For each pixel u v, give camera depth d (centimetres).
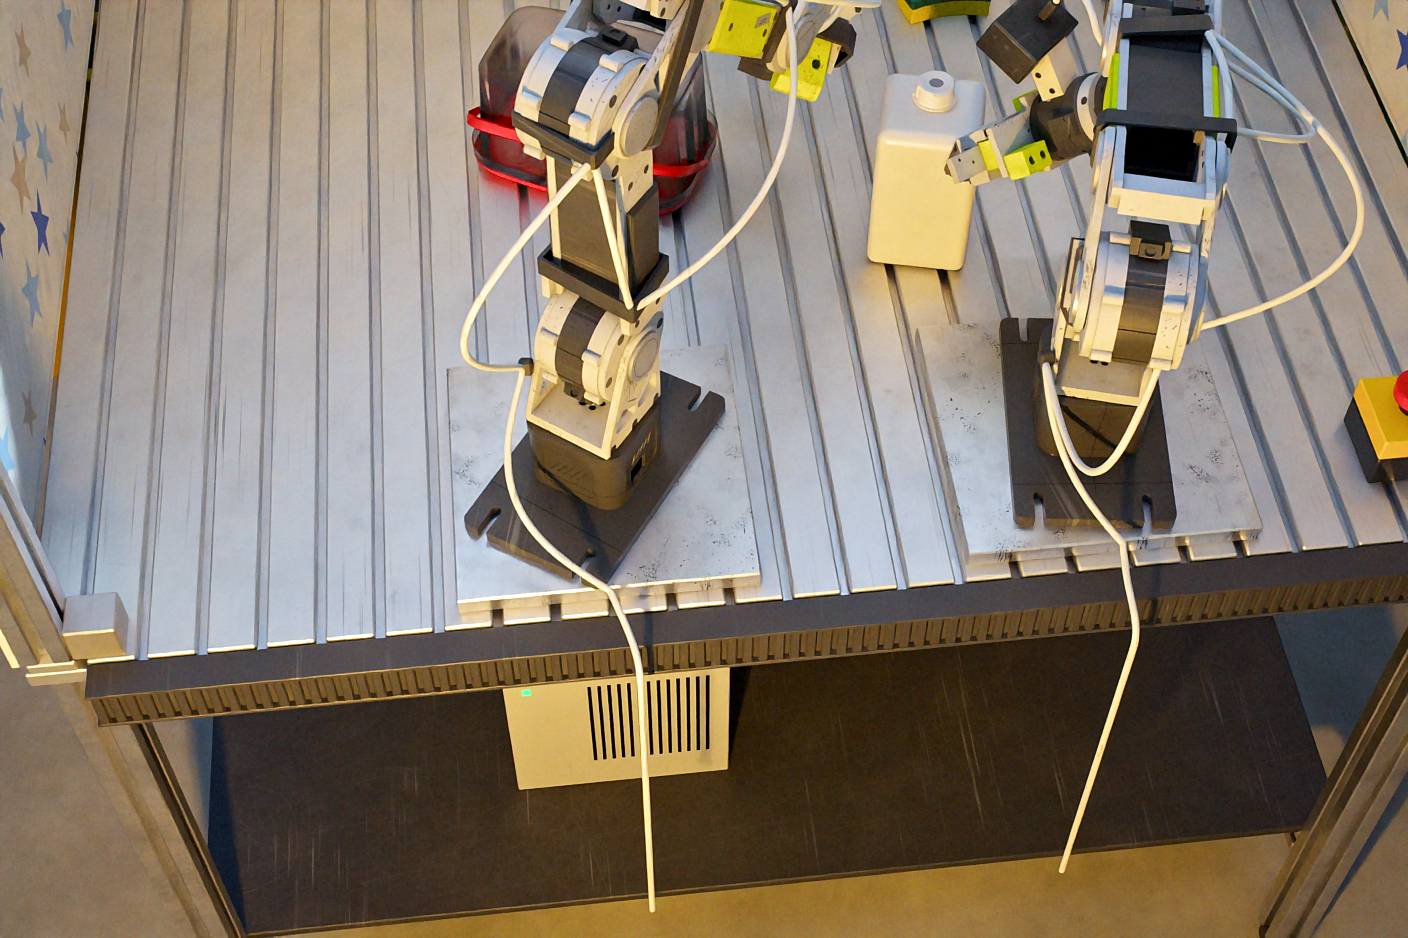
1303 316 172.4
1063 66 154.6
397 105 188.5
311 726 219.7
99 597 150.8
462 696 221.9
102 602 150.5
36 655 150.6
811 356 169.7
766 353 169.9
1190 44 139.7
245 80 190.6
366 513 159.9
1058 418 149.5
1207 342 170.6
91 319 172.3
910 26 195.1
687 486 159.3
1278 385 167.8
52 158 174.9
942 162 164.8
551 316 146.4
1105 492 157.7
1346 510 160.2
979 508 158.0
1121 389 154.2
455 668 152.5
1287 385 167.8
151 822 176.7
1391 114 186.8
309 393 167.4
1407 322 172.0
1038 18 153.7
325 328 173.3
